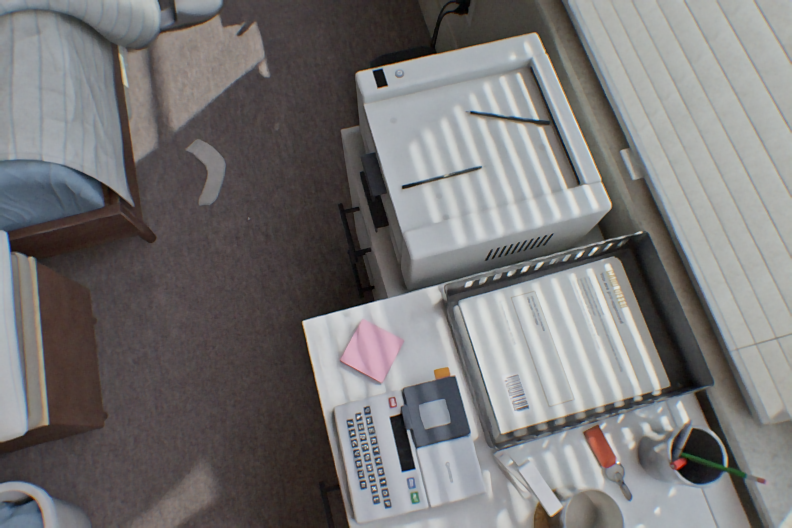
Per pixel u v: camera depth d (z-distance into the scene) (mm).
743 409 821
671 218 880
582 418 850
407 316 902
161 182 1786
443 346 888
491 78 992
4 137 1125
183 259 1705
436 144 948
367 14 2004
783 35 600
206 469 1517
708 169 785
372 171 948
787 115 620
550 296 908
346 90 1902
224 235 1732
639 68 887
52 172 1189
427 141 950
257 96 1891
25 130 1141
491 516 810
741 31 654
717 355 846
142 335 1631
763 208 713
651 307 907
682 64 786
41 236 1388
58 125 1188
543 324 893
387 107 970
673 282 882
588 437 842
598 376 868
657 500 819
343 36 1973
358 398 861
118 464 1518
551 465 833
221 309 1658
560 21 1039
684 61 785
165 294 1670
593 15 974
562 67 1075
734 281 783
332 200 1773
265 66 1929
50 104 1187
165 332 1634
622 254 936
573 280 917
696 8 717
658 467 778
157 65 1926
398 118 964
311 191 1782
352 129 1146
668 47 799
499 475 828
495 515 811
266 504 1492
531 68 985
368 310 905
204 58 1937
